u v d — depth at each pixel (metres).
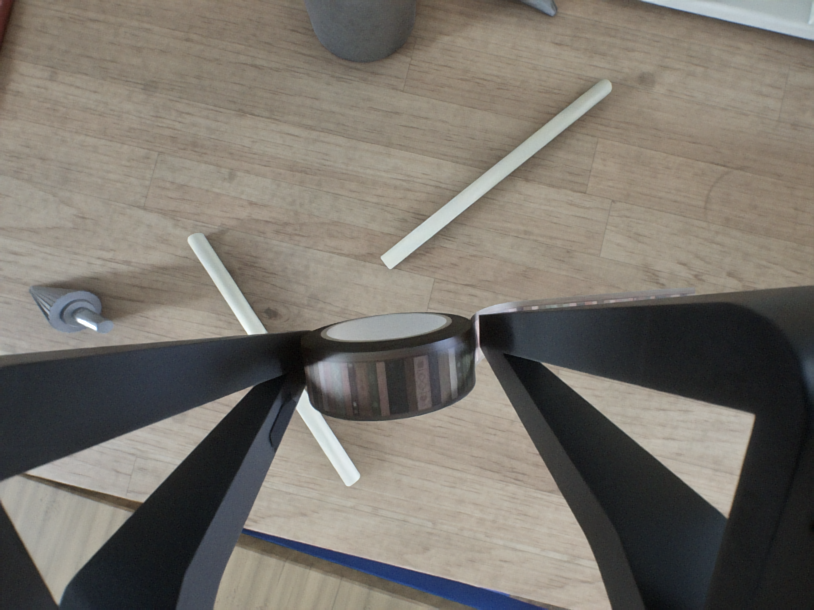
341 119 0.260
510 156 0.248
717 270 0.255
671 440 0.250
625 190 0.258
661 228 0.256
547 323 0.063
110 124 0.260
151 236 0.257
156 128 0.260
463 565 0.247
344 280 0.255
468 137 0.259
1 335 0.254
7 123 0.261
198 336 0.254
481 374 0.252
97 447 0.251
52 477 0.250
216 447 0.069
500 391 0.252
